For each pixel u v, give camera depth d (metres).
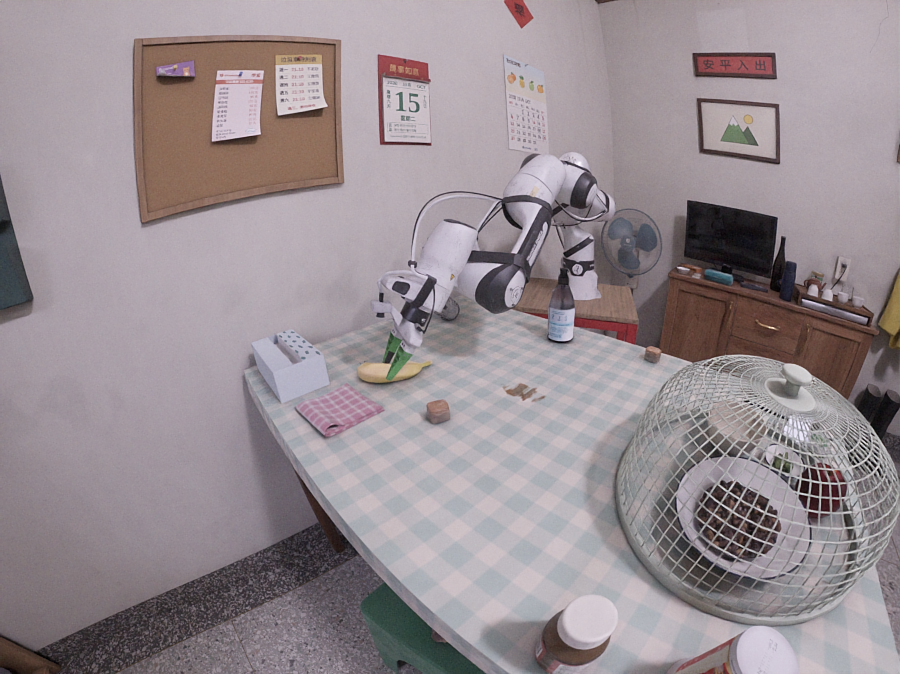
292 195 0.772
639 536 0.312
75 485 0.458
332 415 0.588
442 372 0.742
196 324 0.679
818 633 0.139
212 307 0.701
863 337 0.814
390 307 0.653
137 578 0.578
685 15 1.140
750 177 1.314
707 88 1.282
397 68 0.834
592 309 1.118
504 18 1.031
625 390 0.631
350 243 0.928
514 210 0.732
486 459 0.493
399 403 0.639
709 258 1.566
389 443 0.534
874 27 0.521
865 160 0.775
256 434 0.852
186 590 0.702
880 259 0.847
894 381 0.869
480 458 0.496
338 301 0.950
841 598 0.150
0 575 0.293
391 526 0.382
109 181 0.433
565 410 0.592
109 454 0.533
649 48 1.410
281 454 0.921
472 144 1.126
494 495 0.426
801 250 1.203
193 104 0.505
